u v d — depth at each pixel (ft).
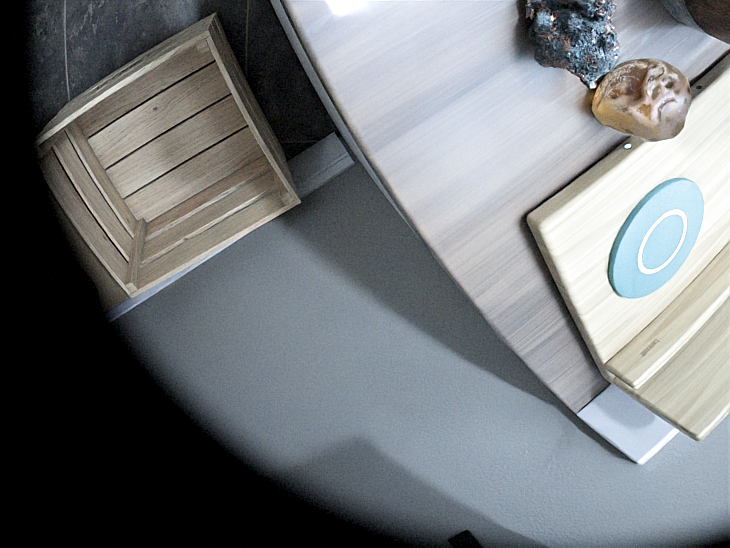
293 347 1.380
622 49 0.843
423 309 1.501
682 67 0.962
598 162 0.829
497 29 0.680
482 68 0.674
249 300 1.654
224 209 2.075
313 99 2.794
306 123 2.778
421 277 1.657
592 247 0.791
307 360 1.315
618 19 0.826
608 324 0.870
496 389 1.138
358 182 2.385
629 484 0.760
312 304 1.600
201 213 2.068
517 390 1.123
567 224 0.743
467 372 1.215
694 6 0.790
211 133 2.339
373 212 2.113
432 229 0.656
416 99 0.617
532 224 0.732
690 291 1.021
